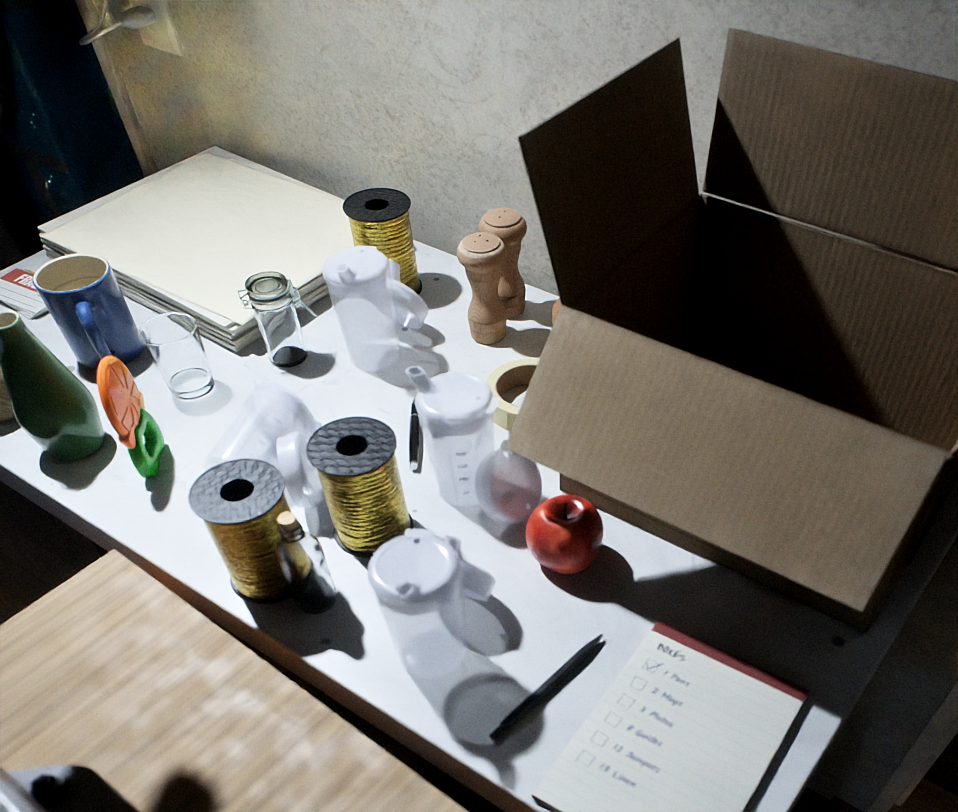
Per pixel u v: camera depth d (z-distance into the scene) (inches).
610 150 26.23
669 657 27.76
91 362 36.76
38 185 83.96
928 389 31.05
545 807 24.96
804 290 31.13
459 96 37.03
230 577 29.42
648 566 30.52
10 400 31.63
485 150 38.19
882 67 25.20
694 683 27.16
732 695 26.89
